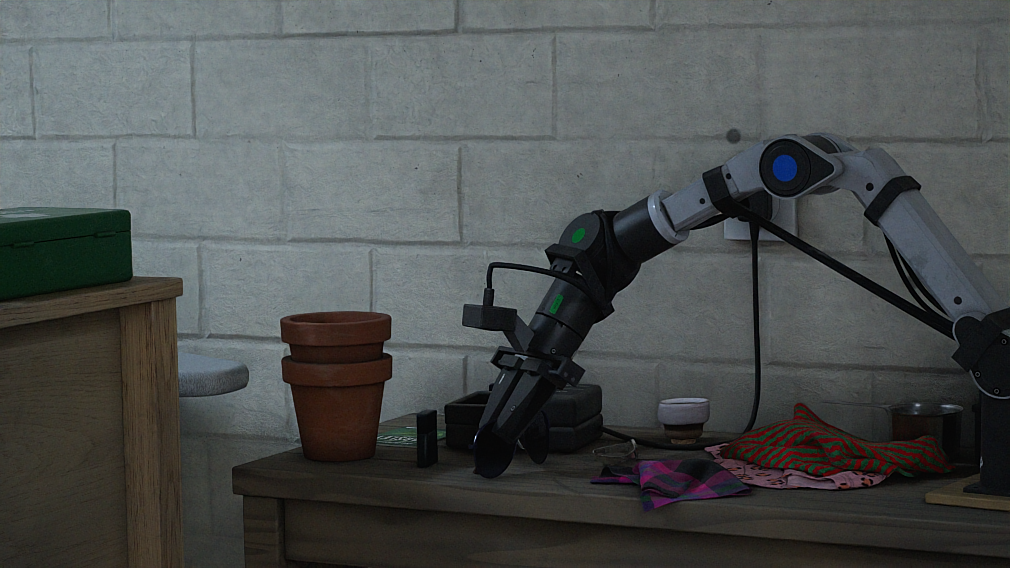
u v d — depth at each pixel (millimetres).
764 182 2362
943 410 2559
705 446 2608
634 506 2346
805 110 2647
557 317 2473
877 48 2602
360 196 2916
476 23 2821
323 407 2559
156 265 3063
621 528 2376
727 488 2350
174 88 3024
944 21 2566
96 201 3096
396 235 2898
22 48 3126
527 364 2465
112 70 3065
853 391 2653
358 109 2905
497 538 2441
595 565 2393
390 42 2876
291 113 2949
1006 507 2240
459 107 2842
